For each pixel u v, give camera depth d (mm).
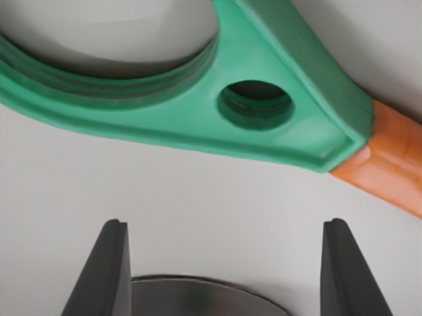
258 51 183
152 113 201
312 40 190
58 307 298
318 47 191
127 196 246
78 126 205
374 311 119
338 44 195
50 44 204
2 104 202
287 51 180
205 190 240
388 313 119
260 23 175
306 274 266
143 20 196
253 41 181
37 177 244
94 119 205
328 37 194
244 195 240
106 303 122
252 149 205
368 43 194
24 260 277
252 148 205
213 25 195
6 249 274
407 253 253
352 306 120
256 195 239
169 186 240
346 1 186
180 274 273
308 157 206
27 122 226
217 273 271
